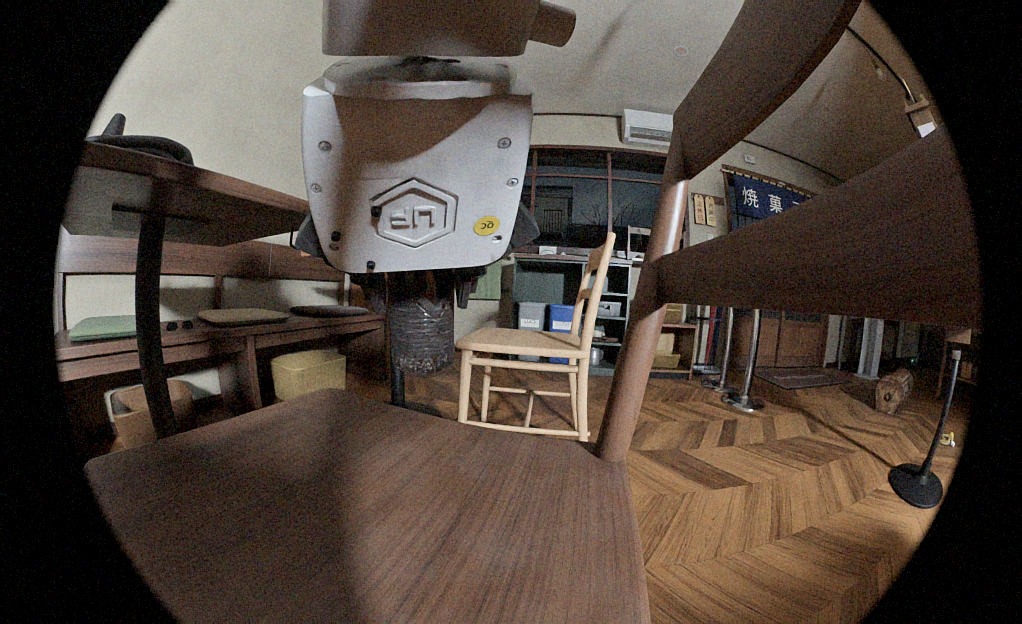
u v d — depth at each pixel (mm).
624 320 2092
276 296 1178
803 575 184
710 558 386
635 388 226
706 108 155
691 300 164
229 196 204
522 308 2208
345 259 125
